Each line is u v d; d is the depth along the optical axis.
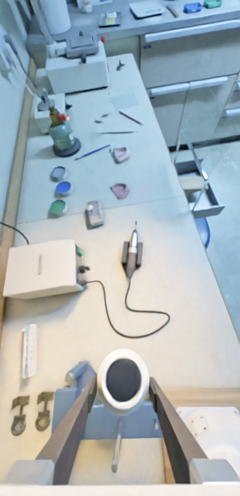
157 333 0.431
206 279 0.477
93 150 0.721
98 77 0.858
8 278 0.416
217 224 1.433
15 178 0.633
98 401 0.374
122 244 0.537
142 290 0.476
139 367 0.142
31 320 0.464
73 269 0.428
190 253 0.510
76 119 0.817
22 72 0.877
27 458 0.355
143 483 0.330
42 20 0.739
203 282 0.474
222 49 1.115
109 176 0.656
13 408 0.373
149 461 0.341
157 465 0.338
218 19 0.983
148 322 0.443
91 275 0.503
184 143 1.697
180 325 0.435
